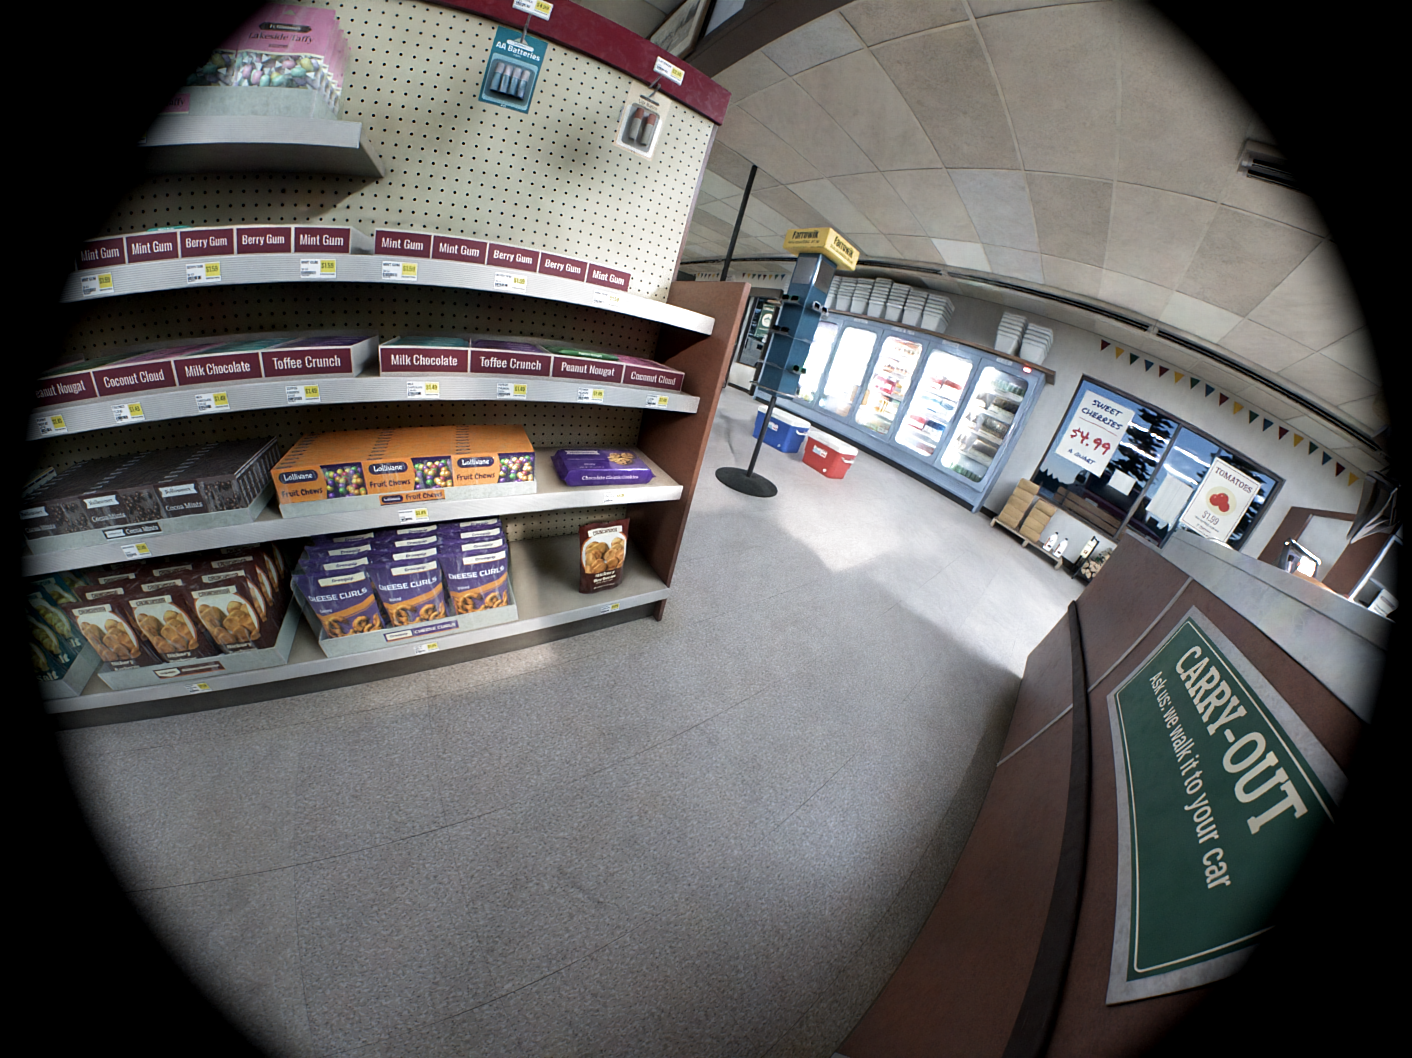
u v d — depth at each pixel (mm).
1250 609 193
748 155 2358
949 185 1790
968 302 3768
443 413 663
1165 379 2081
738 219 2809
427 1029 167
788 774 725
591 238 631
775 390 1897
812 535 1917
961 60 737
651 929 399
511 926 342
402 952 241
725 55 1174
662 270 765
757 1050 246
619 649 933
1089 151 811
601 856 489
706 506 1874
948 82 904
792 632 1182
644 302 581
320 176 268
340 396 356
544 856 458
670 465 890
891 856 569
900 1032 191
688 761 706
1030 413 3384
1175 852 126
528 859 444
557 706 732
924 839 606
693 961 364
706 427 757
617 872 471
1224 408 1606
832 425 5467
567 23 297
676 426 848
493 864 415
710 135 596
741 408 5320
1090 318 2400
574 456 752
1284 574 151
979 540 2922
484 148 404
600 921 391
